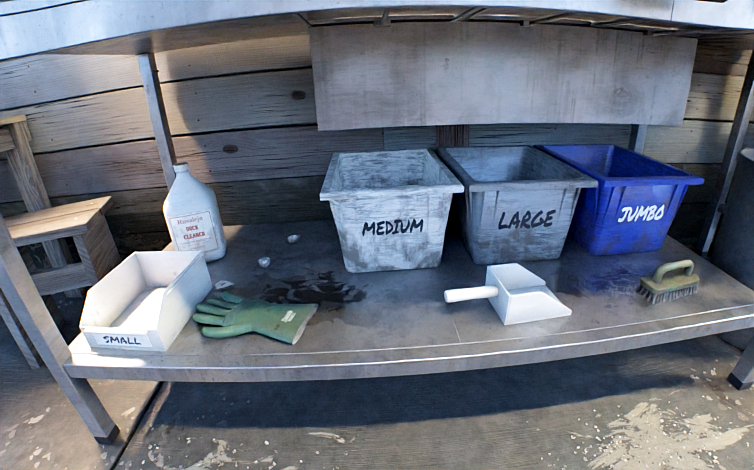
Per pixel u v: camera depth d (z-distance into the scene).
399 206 0.839
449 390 0.886
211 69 1.094
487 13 0.732
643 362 0.899
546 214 0.864
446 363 0.648
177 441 0.761
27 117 1.111
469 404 0.842
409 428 0.792
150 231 1.330
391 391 0.895
